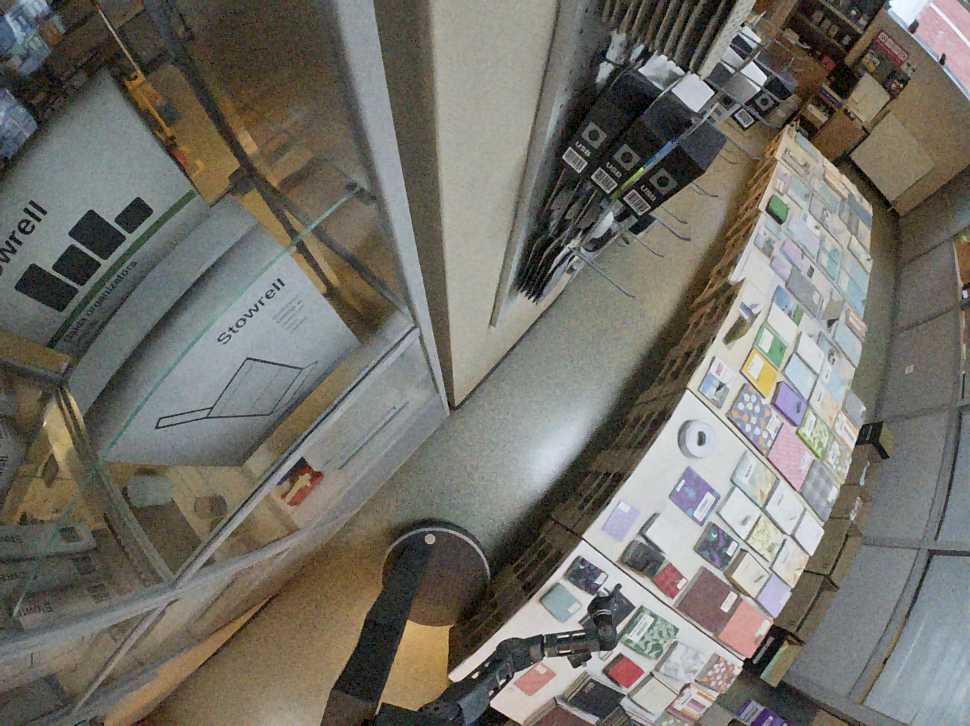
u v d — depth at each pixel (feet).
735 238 7.428
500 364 7.001
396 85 0.875
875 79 6.230
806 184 7.023
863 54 5.987
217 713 4.621
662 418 5.315
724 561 4.115
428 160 1.088
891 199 8.591
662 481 4.582
